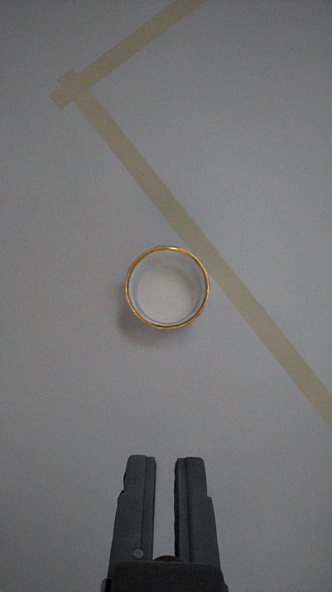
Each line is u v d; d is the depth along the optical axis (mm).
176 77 435
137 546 144
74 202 422
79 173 425
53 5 444
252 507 391
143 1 444
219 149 427
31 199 423
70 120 431
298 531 389
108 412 401
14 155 427
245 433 398
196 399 401
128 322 409
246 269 414
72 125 430
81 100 433
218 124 430
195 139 428
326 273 413
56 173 425
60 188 424
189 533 150
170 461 396
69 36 441
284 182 423
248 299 411
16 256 417
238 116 431
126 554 141
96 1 445
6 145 429
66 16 443
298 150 427
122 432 399
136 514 155
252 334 408
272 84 434
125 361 405
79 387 403
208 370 404
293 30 440
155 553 387
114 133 429
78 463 396
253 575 385
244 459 395
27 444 398
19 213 421
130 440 398
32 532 390
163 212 420
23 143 429
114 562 139
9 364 406
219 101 432
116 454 396
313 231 418
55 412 401
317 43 439
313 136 428
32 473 395
